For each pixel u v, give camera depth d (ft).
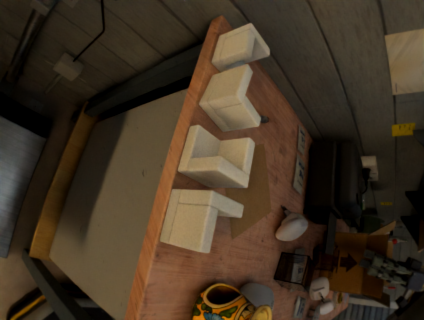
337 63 1.701
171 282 1.074
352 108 2.143
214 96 1.238
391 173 3.192
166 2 1.535
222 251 1.380
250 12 1.488
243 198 1.567
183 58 1.789
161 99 2.155
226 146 1.272
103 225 1.926
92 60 2.316
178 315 1.085
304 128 2.616
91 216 2.125
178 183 1.156
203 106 1.291
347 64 1.677
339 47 1.556
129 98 2.421
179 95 1.987
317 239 2.854
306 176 2.571
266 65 1.935
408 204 4.297
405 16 1.133
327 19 1.376
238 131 1.577
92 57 2.268
